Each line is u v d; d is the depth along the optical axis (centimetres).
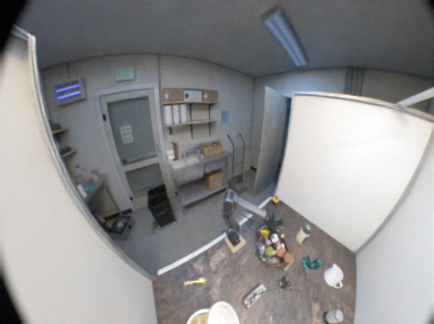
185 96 141.2
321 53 79.9
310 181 75.5
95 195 97.5
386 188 23.5
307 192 79.3
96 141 86.4
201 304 34.4
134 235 116.0
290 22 57.0
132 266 28.4
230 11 57.7
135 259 87.6
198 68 156.1
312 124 65.4
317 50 78.5
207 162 162.6
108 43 47.1
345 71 80.1
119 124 111.7
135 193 152.6
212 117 212.9
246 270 51.7
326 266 41.6
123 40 55.8
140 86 109.0
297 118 75.5
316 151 67.0
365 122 31.8
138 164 144.6
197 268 51.5
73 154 62.2
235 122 256.8
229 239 70.1
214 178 193.6
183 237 134.8
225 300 37.1
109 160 107.6
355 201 42.5
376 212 28.7
